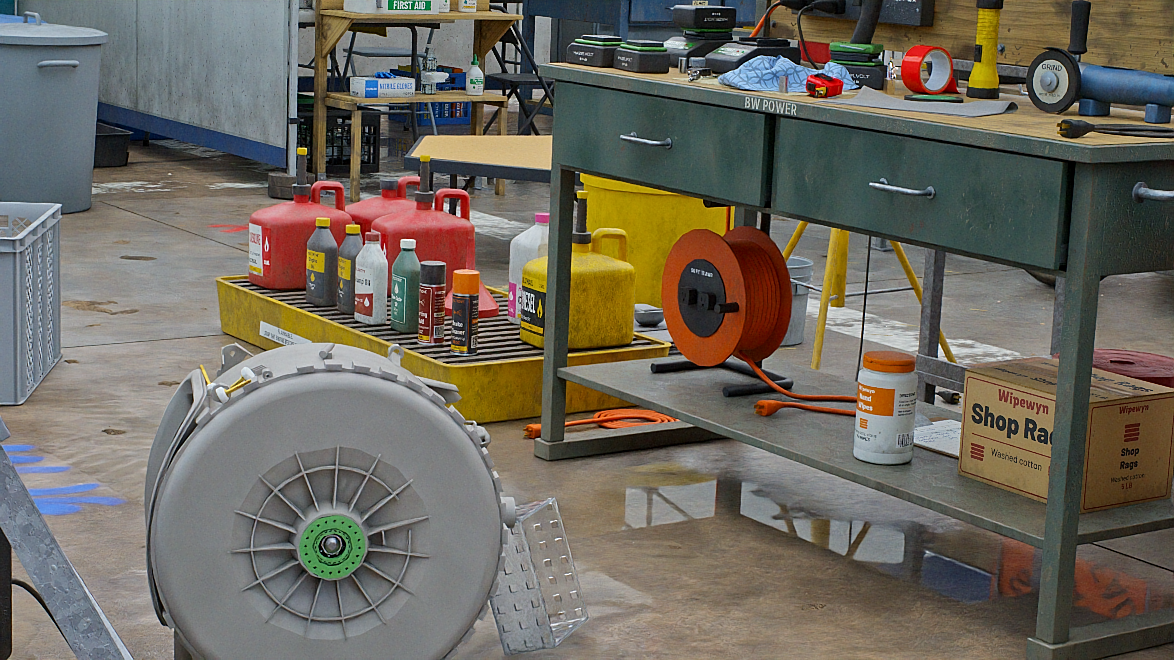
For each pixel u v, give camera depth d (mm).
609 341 5426
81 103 8149
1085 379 3582
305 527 3231
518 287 5647
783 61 4329
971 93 4285
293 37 8792
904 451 4113
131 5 10057
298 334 5737
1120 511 3858
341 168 9759
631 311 5454
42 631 3631
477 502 3292
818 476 4842
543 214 5624
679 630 3769
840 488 4748
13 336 5156
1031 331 6672
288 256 6001
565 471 4792
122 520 4282
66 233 7754
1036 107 4130
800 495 4677
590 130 4615
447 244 6014
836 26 4828
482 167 7240
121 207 8435
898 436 4099
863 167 3916
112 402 5254
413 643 3315
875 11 4384
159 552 3215
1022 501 3896
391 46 12570
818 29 4878
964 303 7110
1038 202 3573
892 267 7773
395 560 3298
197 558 3222
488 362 5166
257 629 3261
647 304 6456
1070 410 3581
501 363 5173
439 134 11536
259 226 6017
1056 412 3607
